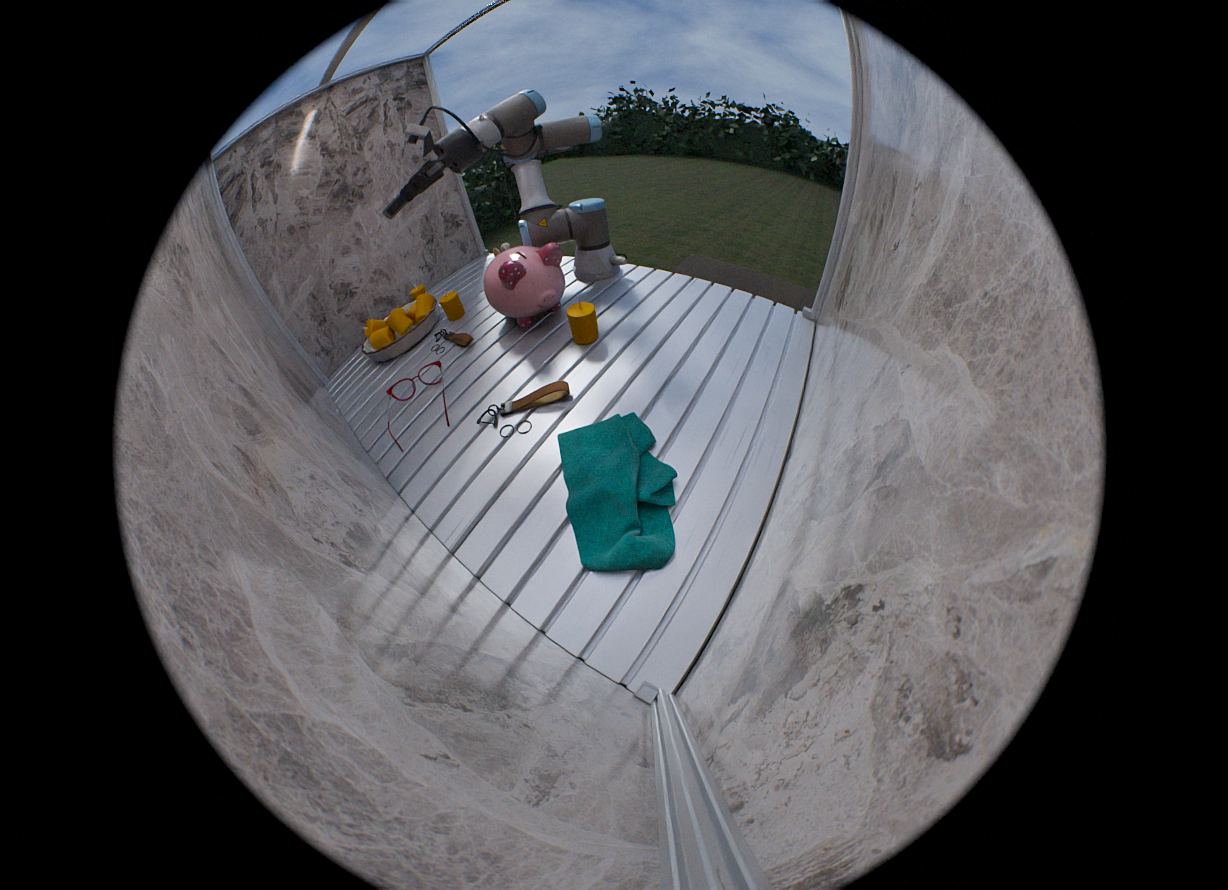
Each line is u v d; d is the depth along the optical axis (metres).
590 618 0.306
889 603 0.061
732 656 0.181
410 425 0.512
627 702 0.211
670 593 0.313
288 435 0.154
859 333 0.203
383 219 0.600
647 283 0.681
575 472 0.396
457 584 0.250
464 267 0.953
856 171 0.250
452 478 0.428
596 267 0.694
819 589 0.118
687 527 0.353
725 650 0.205
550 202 0.553
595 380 0.515
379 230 0.612
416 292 0.748
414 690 0.070
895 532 0.076
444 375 0.572
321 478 0.167
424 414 0.515
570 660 0.257
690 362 0.507
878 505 0.098
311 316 0.558
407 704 0.060
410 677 0.076
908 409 0.094
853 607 0.081
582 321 0.517
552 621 0.318
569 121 0.318
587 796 0.059
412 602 0.140
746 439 0.410
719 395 0.460
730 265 2.494
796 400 0.439
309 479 0.143
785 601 0.153
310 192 0.328
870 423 0.137
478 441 0.461
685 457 0.406
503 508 0.392
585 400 0.482
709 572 0.320
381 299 0.755
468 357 0.593
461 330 0.665
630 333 0.568
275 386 0.188
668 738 0.122
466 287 0.824
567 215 0.575
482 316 0.687
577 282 0.721
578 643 0.291
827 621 0.094
